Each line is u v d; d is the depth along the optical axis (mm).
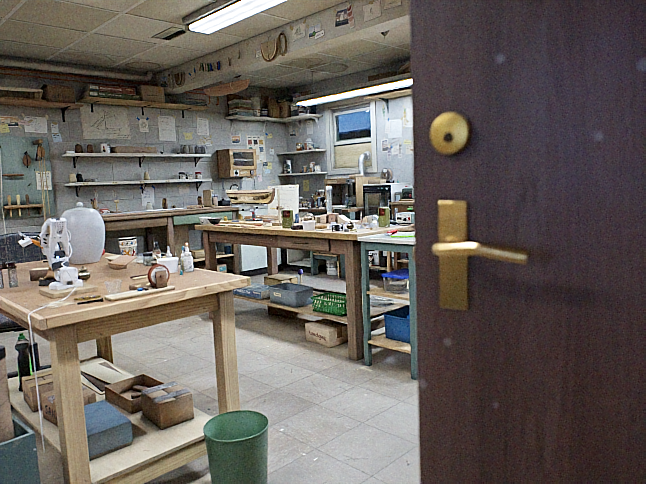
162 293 1742
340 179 5885
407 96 5668
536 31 609
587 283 605
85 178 5288
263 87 6837
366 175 6211
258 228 3683
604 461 616
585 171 593
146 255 2359
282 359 3263
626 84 557
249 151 6379
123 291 1804
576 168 598
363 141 6243
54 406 2042
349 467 2002
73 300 1690
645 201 559
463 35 665
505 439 692
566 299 622
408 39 4785
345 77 6275
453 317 720
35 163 4922
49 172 5012
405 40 4816
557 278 626
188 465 2066
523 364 665
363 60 5548
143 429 1993
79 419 1601
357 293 3142
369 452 2105
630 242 572
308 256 6763
